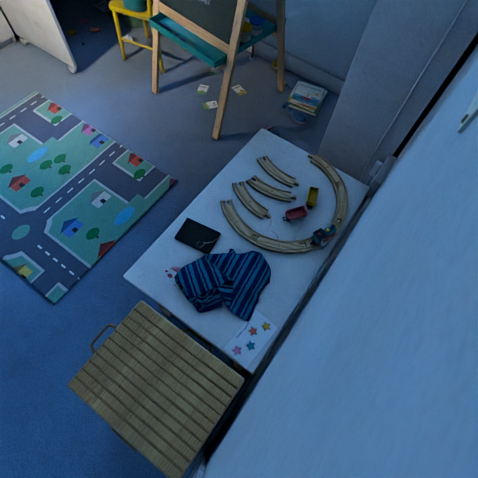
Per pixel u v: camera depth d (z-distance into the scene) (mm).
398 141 1126
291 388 347
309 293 1176
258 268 948
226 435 738
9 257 1428
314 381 269
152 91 1951
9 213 1533
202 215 1052
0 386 1206
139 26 2244
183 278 921
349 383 186
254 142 1204
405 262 231
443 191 250
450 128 405
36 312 1336
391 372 143
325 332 365
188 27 1525
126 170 1674
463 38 805
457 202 201
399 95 1006
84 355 1270
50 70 2009
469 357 98
